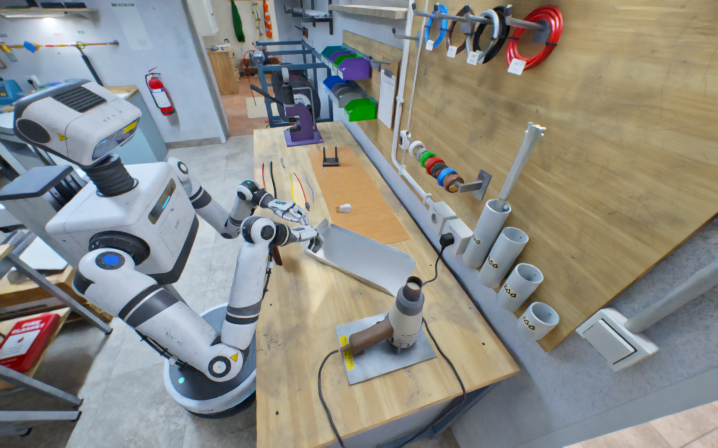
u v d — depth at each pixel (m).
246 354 0.616
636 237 0.391
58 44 2.603
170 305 0.576
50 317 1.319
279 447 0.528
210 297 1.811
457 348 0.677
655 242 0.371
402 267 0.877
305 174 1.347
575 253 0.482
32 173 0.643
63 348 1.547
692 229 0.334
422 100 0.879
